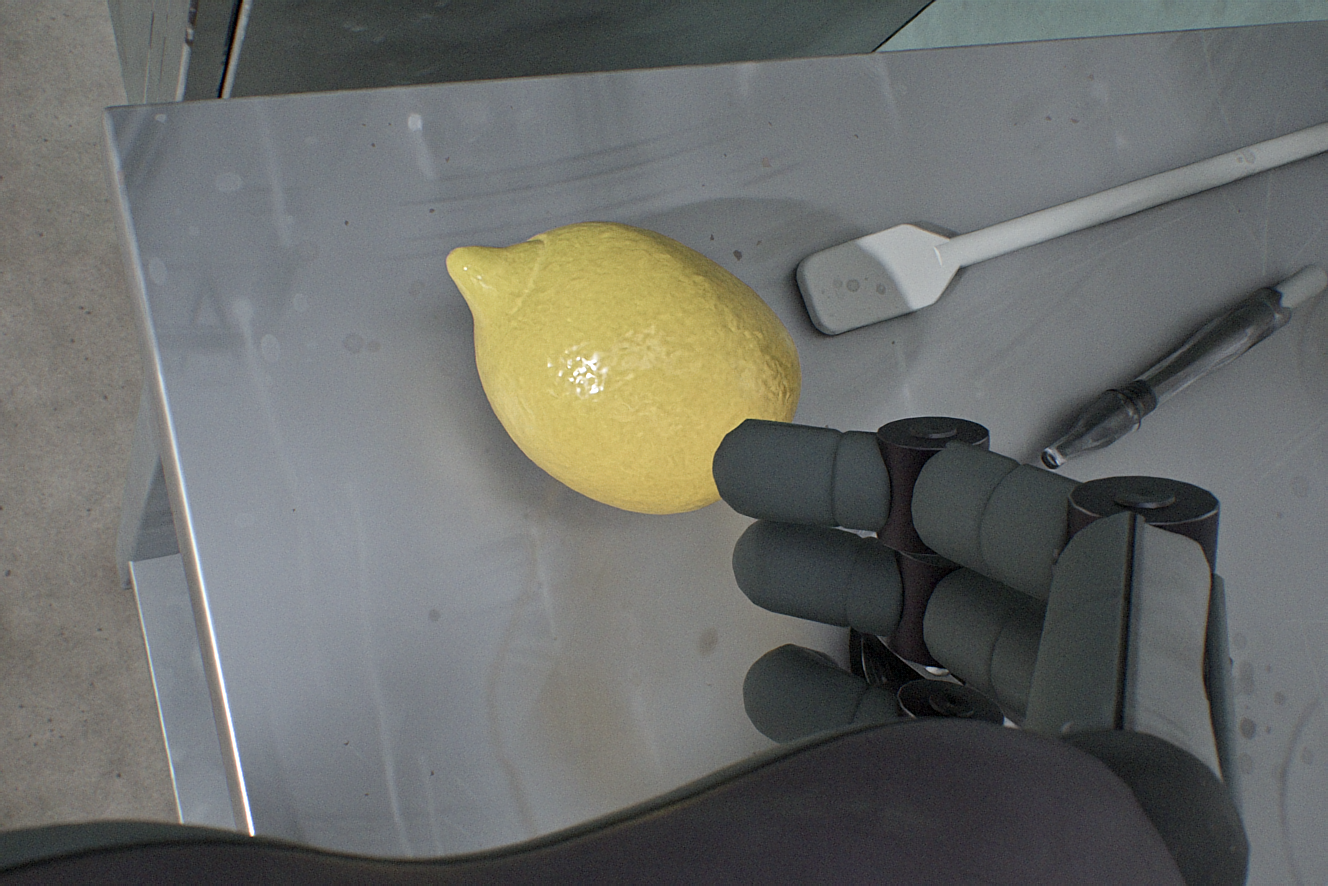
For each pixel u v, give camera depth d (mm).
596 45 845
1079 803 93
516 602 349
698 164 386
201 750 916
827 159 401
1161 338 434
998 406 409
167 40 789
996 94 426
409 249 353
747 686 202
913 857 85
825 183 400
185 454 327
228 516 328
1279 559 437
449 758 337
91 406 1136
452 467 349
